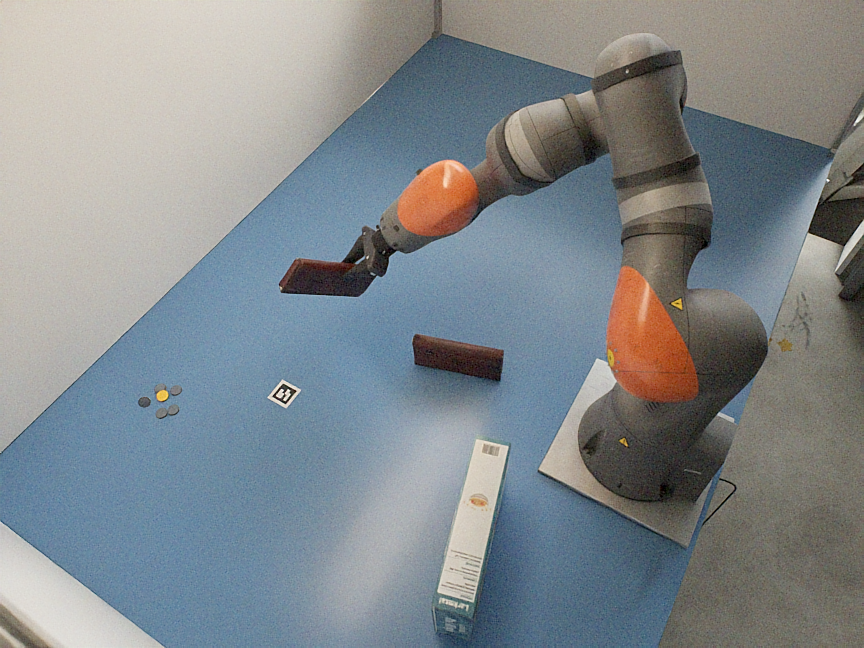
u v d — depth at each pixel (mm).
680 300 938
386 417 1368
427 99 2000
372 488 1278
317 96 1785
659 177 956
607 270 1581
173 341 1499
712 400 1037
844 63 1638
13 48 1045
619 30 1880
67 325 1363
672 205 955
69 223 1267
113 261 1400
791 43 1669
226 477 1301
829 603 1786
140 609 1160
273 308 1546
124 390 1427
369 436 1343
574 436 1315
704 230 961
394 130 1918
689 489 1211
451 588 979
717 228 1650
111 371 1457
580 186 1755
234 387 1422
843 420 2103
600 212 1696
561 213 1698
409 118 1949
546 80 2037
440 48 2159
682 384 939
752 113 1854
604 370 1402
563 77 2044
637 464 1175
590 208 1706
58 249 1269
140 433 1364
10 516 1268
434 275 1590
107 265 1391
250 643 1122
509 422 1352
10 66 1052
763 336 951
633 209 990
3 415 1316
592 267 1588
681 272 949
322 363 1451
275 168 1754
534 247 1632
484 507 1050
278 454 1326
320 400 1396
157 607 1161
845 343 2273
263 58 1545
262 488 1285
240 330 1511
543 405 1372
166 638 1131
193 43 1349
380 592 1164
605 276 1571
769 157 1798
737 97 1843
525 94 1999
